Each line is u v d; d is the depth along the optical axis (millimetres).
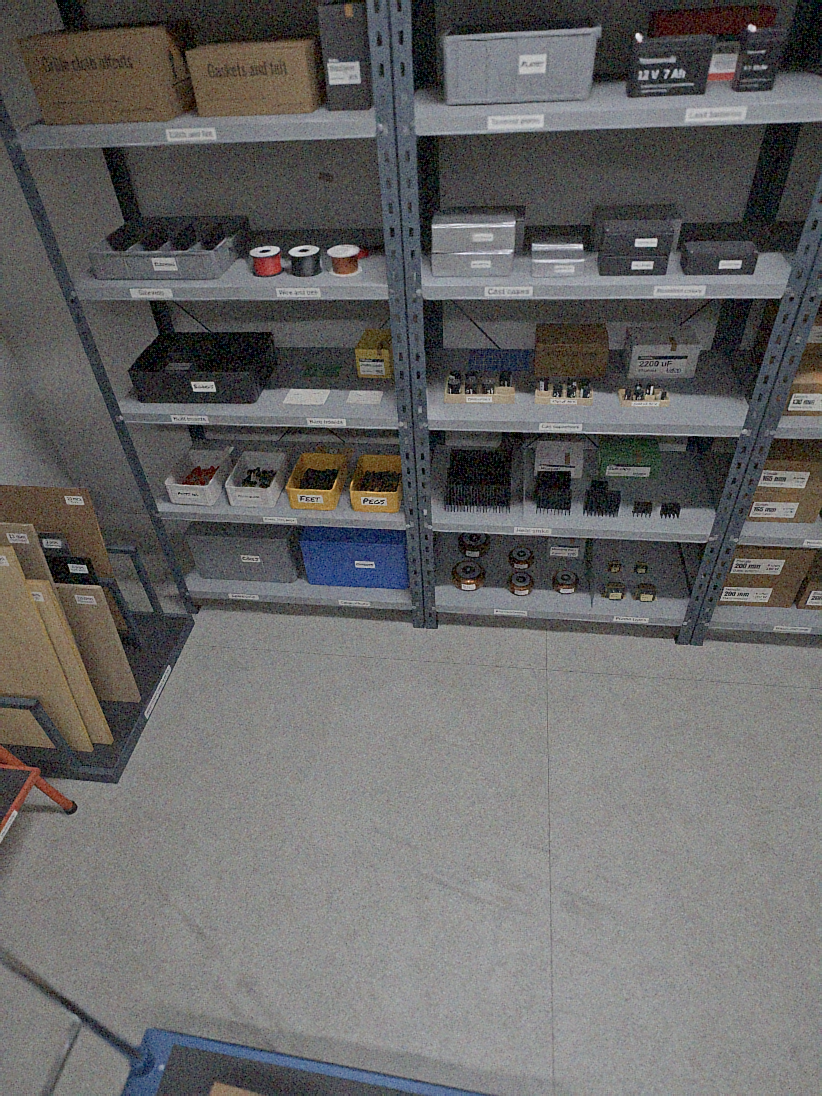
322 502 2162
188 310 2240
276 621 2499
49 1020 1600
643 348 1908
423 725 2136
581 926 1683
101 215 2073
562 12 1613
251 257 1844
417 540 2162
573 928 1681
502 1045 1514
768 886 1727
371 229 1962
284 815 1942
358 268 1722
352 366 2124
